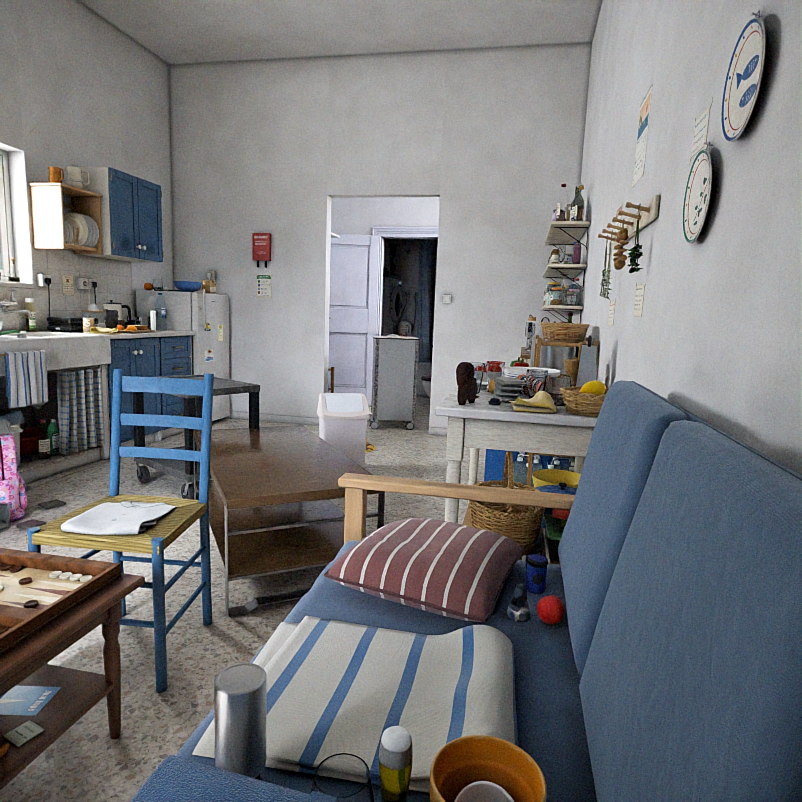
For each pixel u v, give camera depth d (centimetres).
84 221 411.2
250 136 524.0
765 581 49.4
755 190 99.6
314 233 524.6
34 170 395.5
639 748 65.7
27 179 390.5
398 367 535.4
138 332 430.0
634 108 231.4
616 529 103.5
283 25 447.7
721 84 122.4
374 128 500.2
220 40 477.1
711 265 120.6
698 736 53.6
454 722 92.1
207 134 532.1
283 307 540.9
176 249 555.0
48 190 389.8
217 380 364.1
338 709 96.6
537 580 142.0
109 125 461.9
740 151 108.2
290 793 63.1
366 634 117.4
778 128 91.9
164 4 423.3
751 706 46.2
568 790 83.9
